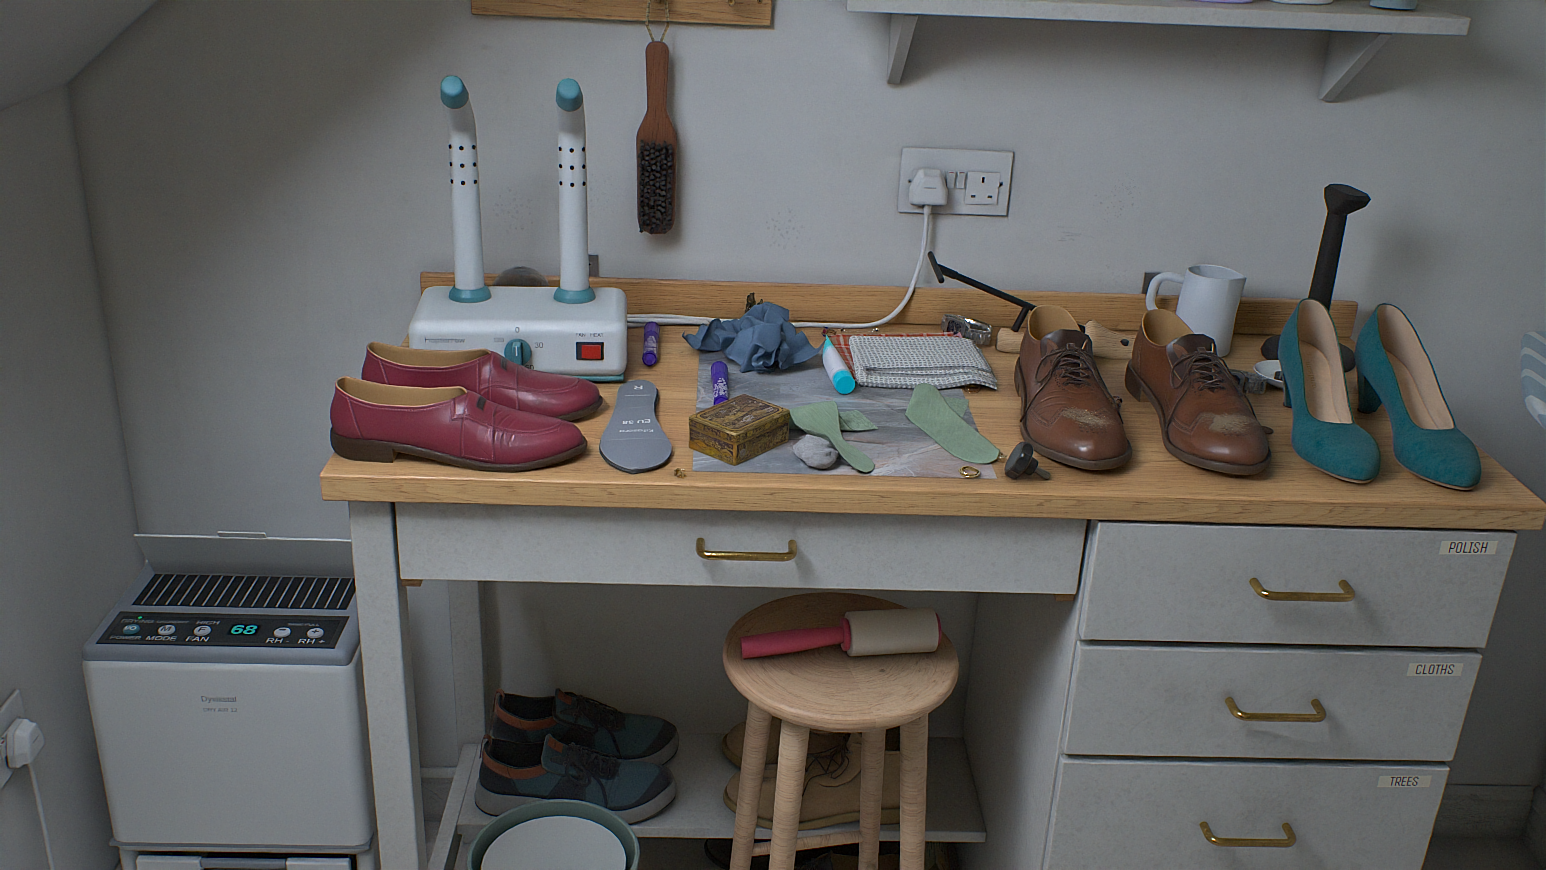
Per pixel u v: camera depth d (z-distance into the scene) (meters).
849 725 1.543
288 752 1.761
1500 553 1.481
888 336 1.802
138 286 1.878
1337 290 1.926
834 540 1.473
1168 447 1.537
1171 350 1.604
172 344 1.912
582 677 2.147
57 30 1.461
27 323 1.681
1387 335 1.656
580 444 1.456
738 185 1.844
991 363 1.773
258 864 1.832
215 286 1.881
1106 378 1.742
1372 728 1.568
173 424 1.960
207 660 1.707
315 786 1.783
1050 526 1.473
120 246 1.855
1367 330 1.625
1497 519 1.462
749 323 1.754
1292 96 1.817
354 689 1.738
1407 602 1.502
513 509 1.448
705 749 2.119
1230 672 1.532
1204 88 1.810
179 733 1.745
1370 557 1.478
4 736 1.635
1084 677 1.530
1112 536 1.460
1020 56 1.787
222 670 1.711
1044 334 1.723
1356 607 1.503
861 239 1.879
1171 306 1.896
